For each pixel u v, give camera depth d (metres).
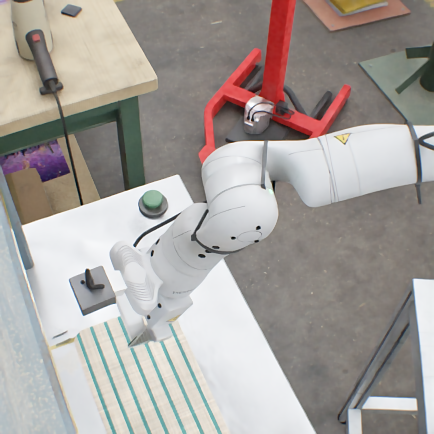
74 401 1.043
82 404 1.040
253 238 0.644
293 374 1.927
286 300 2.078
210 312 1.150
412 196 2.349
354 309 2.064
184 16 2.948
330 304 2.073
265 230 0.638
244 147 0.651
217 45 2.826
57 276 1.184
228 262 2.158
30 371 0.529
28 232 1.240
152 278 0.743
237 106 2.598
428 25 2.986
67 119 1.402
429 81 2.642
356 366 1.946
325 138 0.640
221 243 0.660
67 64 1.386
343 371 1.935
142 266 0.745
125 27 1.467
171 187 1.316
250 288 2.101
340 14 2.954
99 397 1.047
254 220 0.623
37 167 2.122
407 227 2.264
